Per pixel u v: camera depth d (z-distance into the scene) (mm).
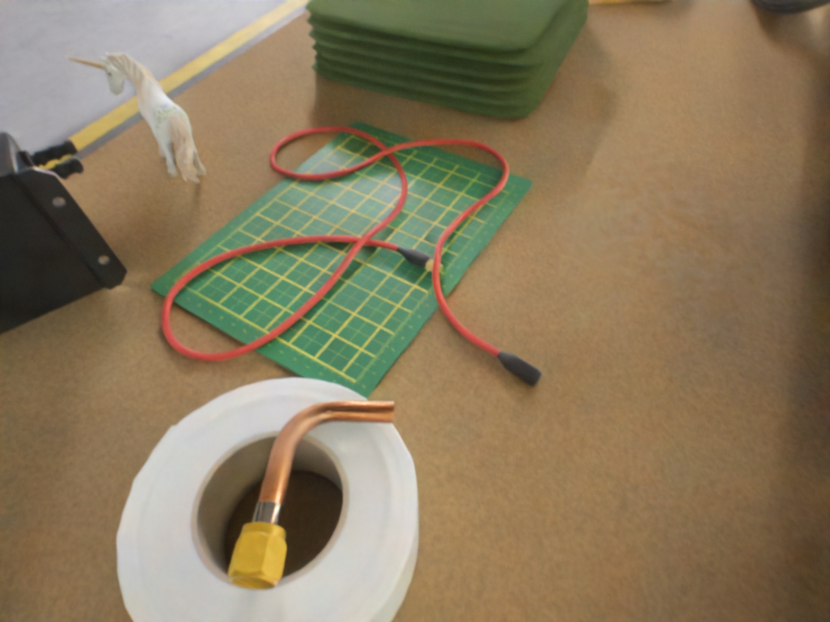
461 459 351
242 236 487
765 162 551
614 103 629
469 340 408
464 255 467
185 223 505
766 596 297
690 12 787
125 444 361
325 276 454
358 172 546
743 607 293
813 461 346
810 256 464
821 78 658
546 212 507
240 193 533
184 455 299
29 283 405
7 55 1265
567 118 610
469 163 553
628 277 452
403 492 283
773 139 577
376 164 554
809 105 619
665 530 320
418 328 416
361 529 272
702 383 384
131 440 363
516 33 553
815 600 295
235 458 304
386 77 627
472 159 563
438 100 620
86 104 1115
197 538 270
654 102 629
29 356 410
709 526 321
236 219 503
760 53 702
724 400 375
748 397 376
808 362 394
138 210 519
